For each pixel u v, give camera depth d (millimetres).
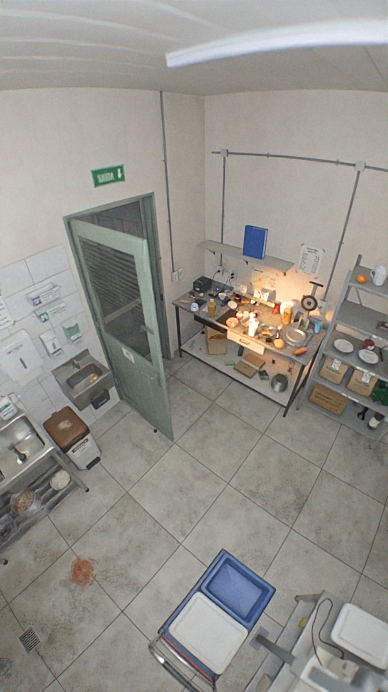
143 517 2073
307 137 1842
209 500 2175
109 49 825
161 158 2130
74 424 2161
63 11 486
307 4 486
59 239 1769
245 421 2789
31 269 1692
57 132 1434
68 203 1707
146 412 2720
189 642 1197
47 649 1288
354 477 2226
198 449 2561
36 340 1930
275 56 962
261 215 2474
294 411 2852
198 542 1912
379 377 2013
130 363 2300
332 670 801
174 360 3547
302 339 2377
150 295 1521
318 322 2486
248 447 2554
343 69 1033
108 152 1756
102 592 1622
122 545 1896
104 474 2371
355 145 1660
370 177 1712
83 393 2076
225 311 2833
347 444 2495
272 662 1167
